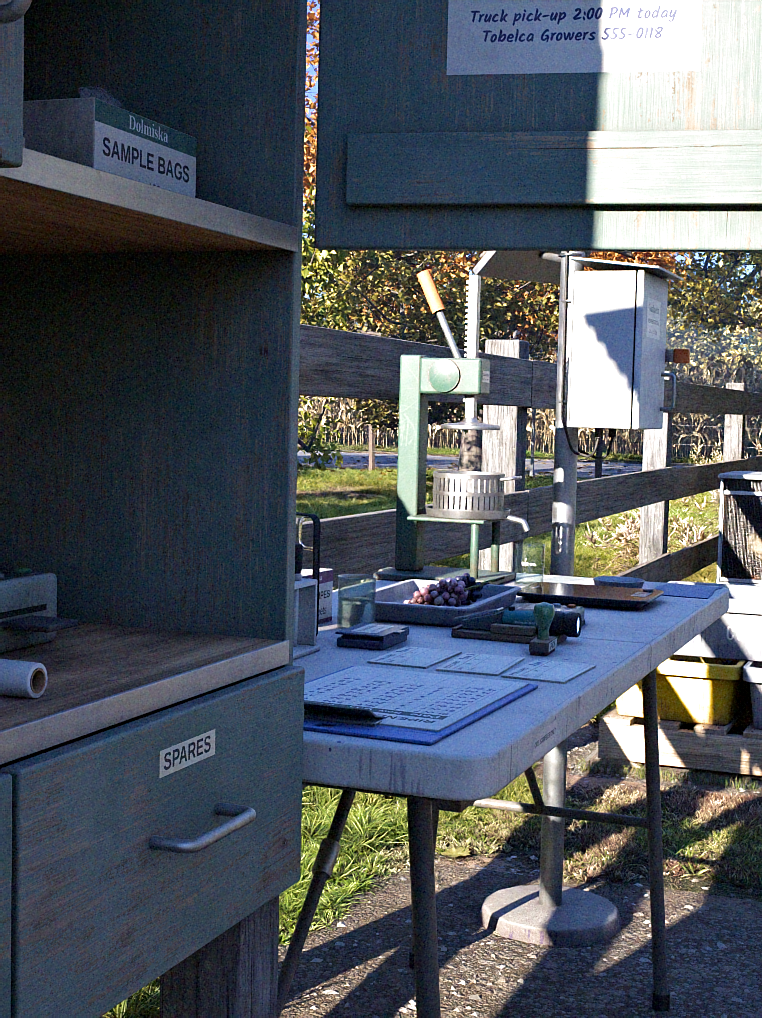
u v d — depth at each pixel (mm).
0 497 1405
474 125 1247
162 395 1335
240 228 1175
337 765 1355
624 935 2967
